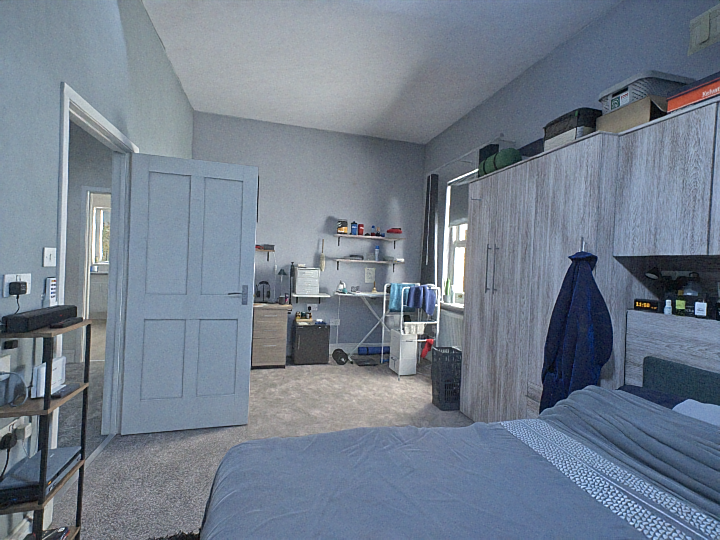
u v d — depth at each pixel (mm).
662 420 1376
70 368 3897
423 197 5197
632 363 1935
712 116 1551
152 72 2851
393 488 1059
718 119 1530
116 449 2312
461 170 4209
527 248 2385
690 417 1354
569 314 1912
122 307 2504
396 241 5117
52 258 1589
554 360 2009
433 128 4613
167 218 2539
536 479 1155
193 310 2583
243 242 2665
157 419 2536
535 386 2274
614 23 2428
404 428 1446
